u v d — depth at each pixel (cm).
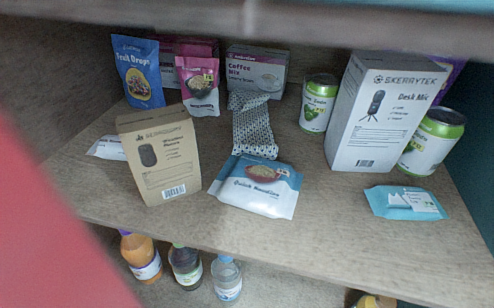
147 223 36.1
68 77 47.1
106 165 44.8
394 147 40.8
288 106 61.6
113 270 8.7
